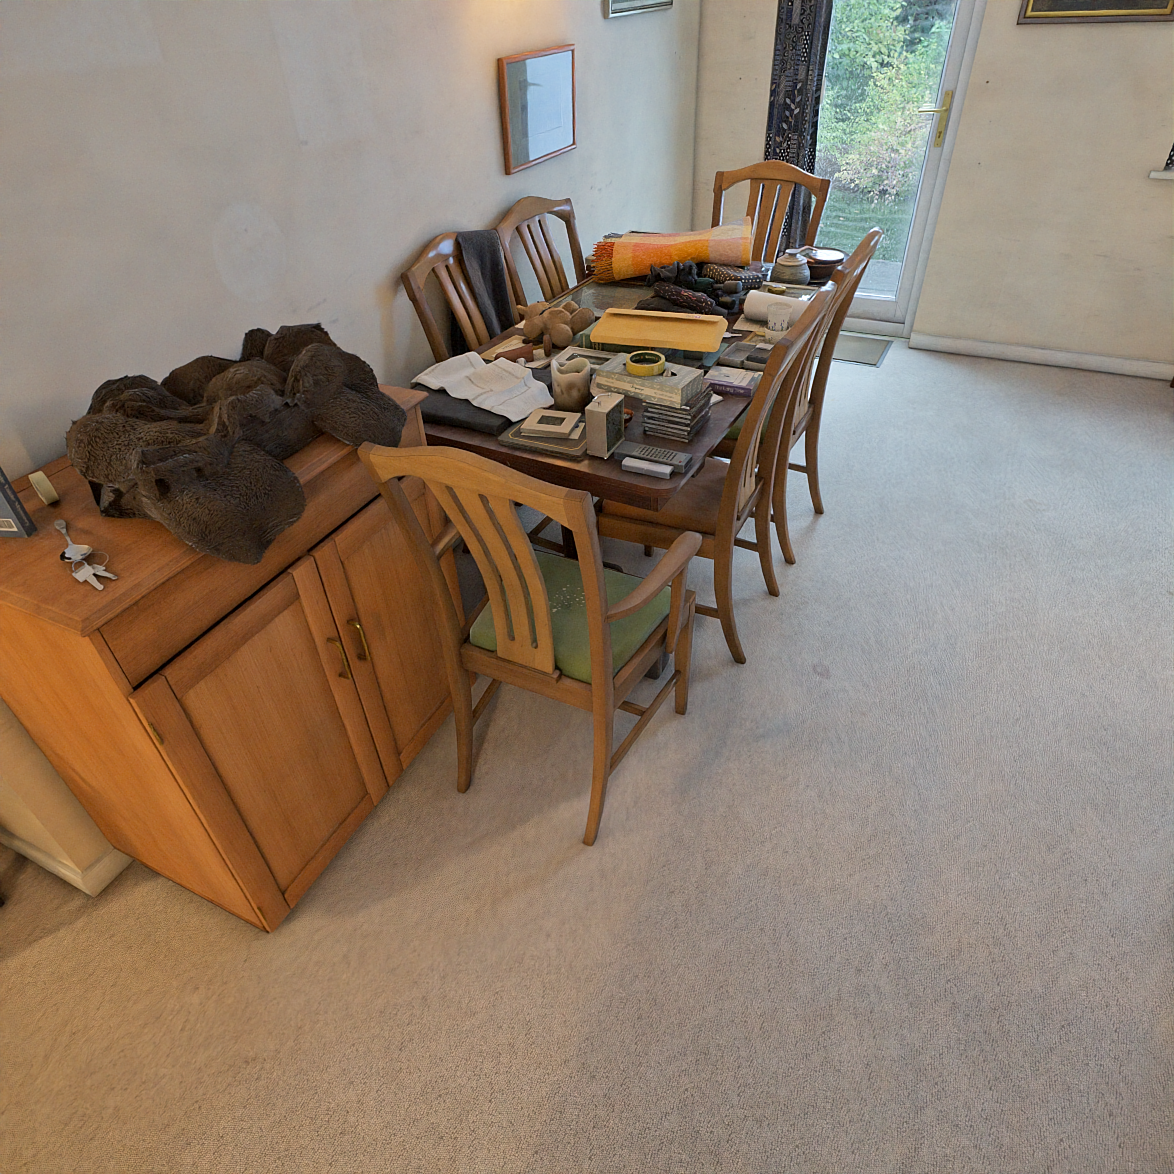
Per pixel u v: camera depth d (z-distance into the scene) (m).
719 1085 1.465
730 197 4.116
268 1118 1.454
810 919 1.710
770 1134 1.401
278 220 1.828
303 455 1.452
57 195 1.389
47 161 1.361
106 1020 1.605
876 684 2.251
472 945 1.696
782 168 2.961
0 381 1.381
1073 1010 1.542
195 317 1.696
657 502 1.829
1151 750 2.027
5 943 1.745
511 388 2.053
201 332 1.718
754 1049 1.511
